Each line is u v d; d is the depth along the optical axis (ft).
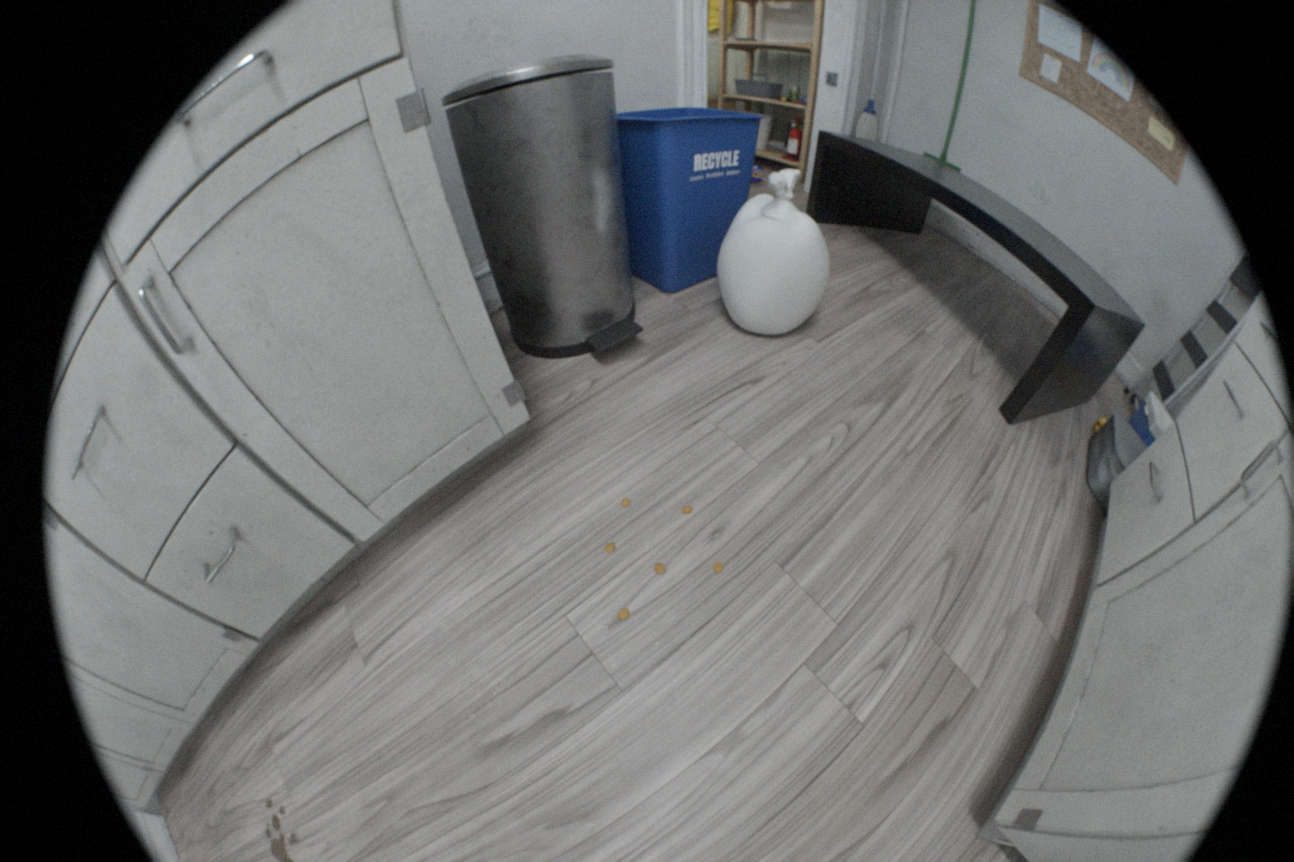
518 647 1.839
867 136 3.911
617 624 1.902
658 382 2.699
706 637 1.863
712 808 1.448
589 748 1.599
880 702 1.646
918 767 1.445
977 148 3.108
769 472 2.318
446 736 1.584
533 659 1.810
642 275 3.341
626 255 2.549
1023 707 1.491
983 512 2.146
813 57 3.178
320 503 1.396
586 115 1.421
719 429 2.481
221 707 1.357
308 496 1.319
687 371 2.750
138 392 0.351
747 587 1.982
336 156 0.567
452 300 1.317
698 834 1.382
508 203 1.738
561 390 2.692
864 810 1.373
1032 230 2.009
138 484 0.459
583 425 2.523
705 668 1.788
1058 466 2.336
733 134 2.146
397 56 0.409
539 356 2.872
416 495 1.861
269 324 0.776
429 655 1.795
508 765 1.537
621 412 2.568
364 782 1.377
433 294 1.249
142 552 0.532
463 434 1.855
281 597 1.432
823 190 3.876
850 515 2.166
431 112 1.505
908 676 1.696
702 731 1.639
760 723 1.646
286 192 0.517
